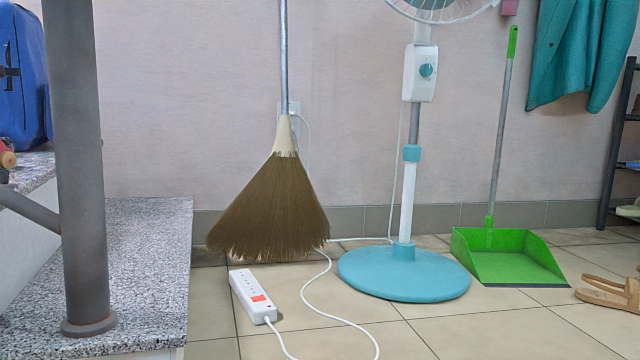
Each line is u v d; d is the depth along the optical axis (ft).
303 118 4.566
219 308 3.592
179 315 2.302
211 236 4.350
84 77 1.898
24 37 3.339
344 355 3.034
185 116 4.668
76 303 2.069
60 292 2.500
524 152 5.836
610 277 4.591
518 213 5.983
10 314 2.255
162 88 4.555
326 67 4.939
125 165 4.619
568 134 5.952
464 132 5.550
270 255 4.402
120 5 4.308
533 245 4.949
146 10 4.372
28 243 2.609
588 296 3.975
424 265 4.260
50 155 3.359
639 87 6.083
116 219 3.829
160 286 2.617
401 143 5.363
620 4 5.030
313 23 4.804
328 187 5.241
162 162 4.705
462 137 5.557
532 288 4.236
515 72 5.556
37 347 1.991
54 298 2.430
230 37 4.619
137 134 4.586
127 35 4.376
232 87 4.727
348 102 5.087
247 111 4.819
